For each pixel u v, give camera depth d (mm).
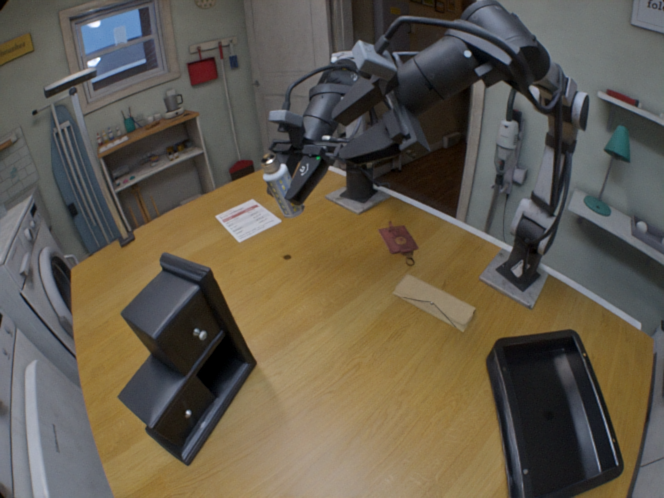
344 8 1537
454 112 3285
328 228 821
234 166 2659
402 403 438
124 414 407
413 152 279
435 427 397
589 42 678
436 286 632
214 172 2607
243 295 645
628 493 342
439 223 813
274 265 717
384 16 1807
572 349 418
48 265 814
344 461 369
